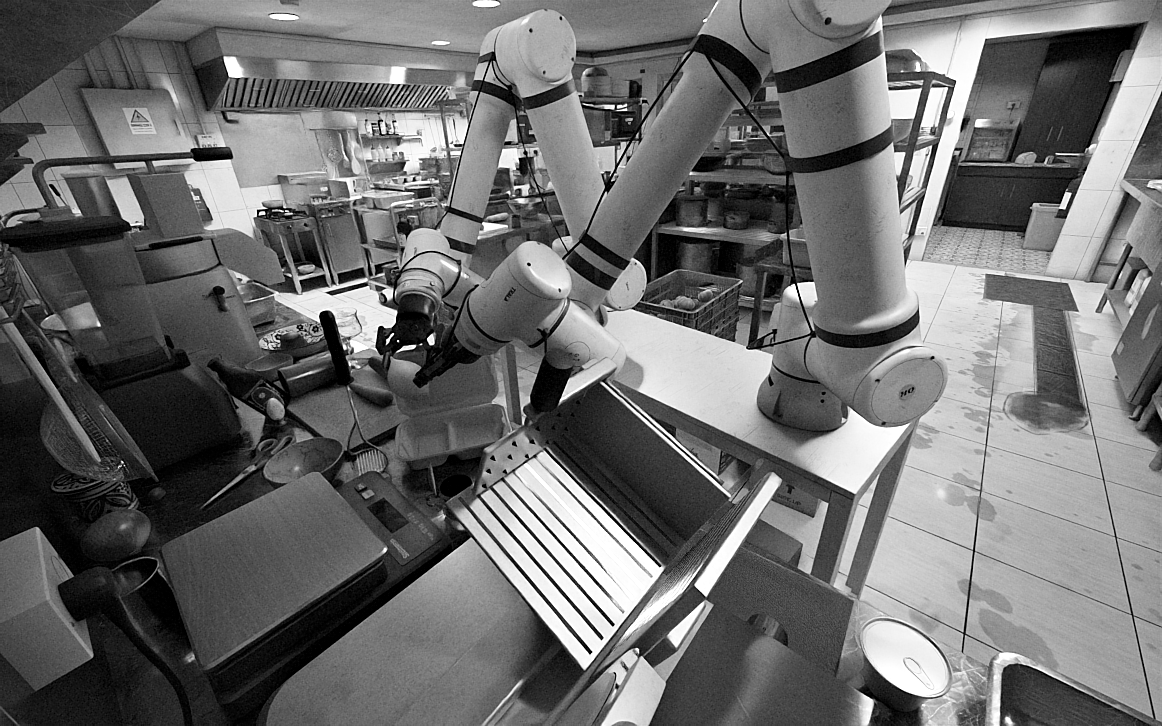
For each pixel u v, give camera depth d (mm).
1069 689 480
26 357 462
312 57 4188
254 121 4695
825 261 733
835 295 754
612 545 538
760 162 5287
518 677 466
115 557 720
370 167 5593
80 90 3742
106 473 783
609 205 793
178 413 929
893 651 524
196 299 1168
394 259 5411
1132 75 3773
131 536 728
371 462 944
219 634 522
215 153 1195
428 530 718
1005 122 5989
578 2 3322
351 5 3185
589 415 606
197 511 836
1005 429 2371
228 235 1244
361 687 479
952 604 1537
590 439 622
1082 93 5540
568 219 1255
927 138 3267
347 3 3133
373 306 4371
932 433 2361
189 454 959
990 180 6135
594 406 593
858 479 876
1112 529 1788
